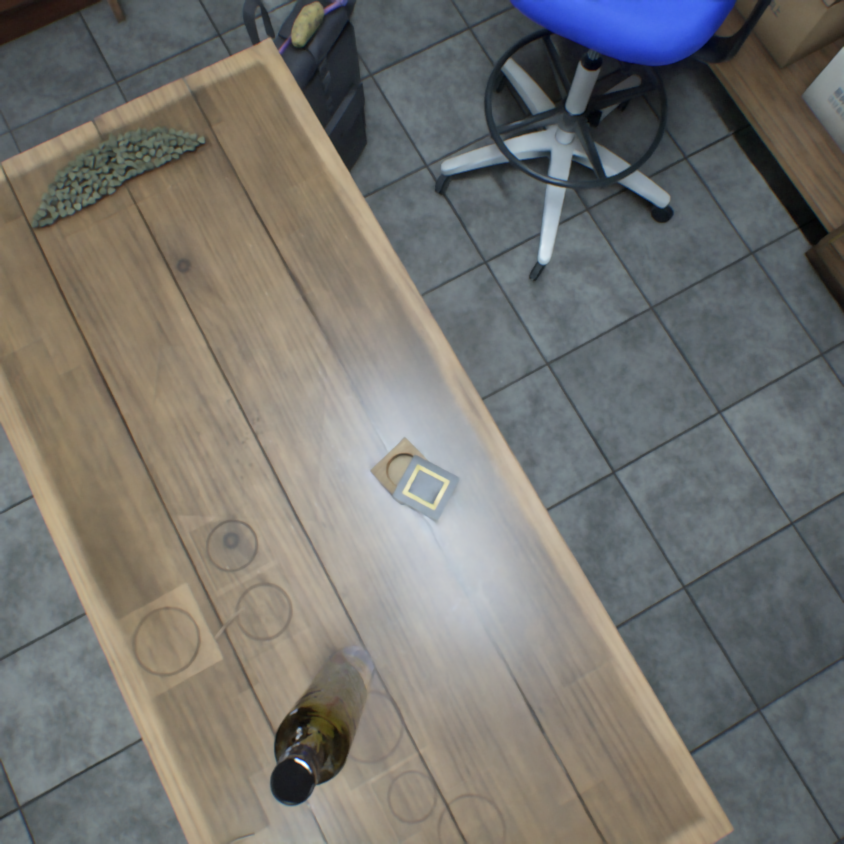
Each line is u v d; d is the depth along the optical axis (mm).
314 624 662
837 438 1457
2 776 1310
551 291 1518
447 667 654
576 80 1245
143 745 1324
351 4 1178
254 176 754
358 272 733
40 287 727
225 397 705
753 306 1514
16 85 1607
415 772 635
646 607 1384
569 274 1526
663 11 873
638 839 626
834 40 1457
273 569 671
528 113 1605
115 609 662
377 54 1632
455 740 641
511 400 1466
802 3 1325
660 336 1499
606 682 653
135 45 1631
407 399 706
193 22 1645
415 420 702
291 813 627
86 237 738
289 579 670
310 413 702
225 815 626
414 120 1598
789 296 1520
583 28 905
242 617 661
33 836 1290
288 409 704
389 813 628
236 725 642
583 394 1472
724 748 1332
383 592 668
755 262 1535
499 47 1639
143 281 729
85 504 682
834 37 1440
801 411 1468
